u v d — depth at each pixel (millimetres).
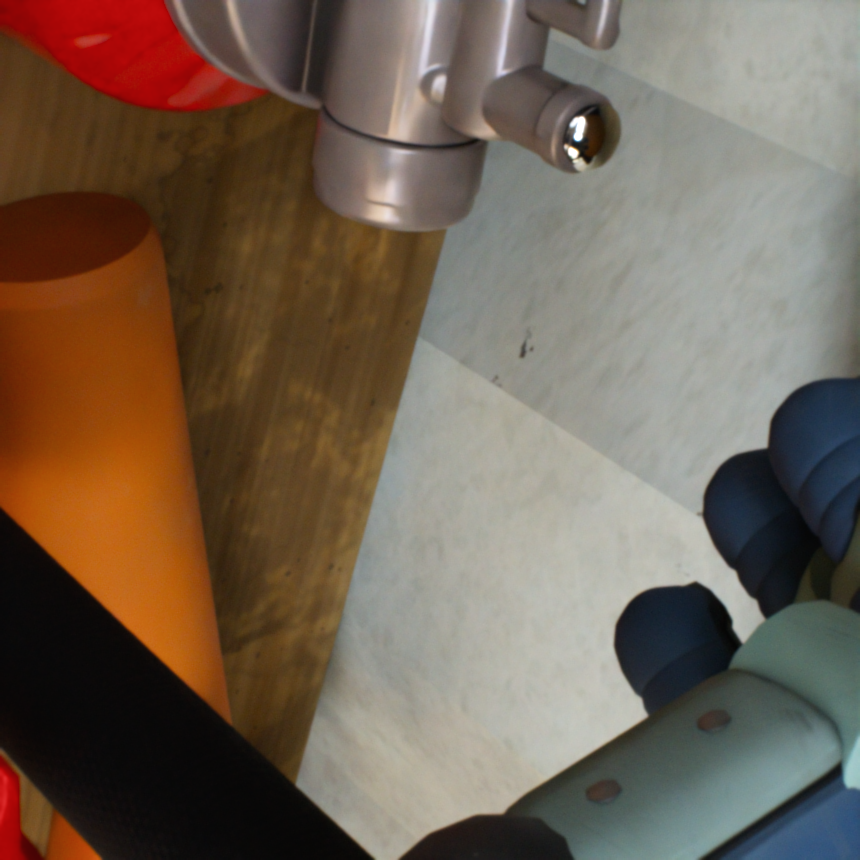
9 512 331
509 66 218
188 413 381
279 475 406
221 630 415
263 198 368
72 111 331
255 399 391
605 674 392
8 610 268
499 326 414
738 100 399
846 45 378
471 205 239
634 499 383
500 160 431
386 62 224
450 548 423
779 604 178
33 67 322
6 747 264
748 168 394
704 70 405
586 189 415
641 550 382
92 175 340
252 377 388
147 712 250
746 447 371
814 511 164
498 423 409
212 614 358
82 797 248
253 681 430
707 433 377
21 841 223
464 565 420
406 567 434
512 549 409
